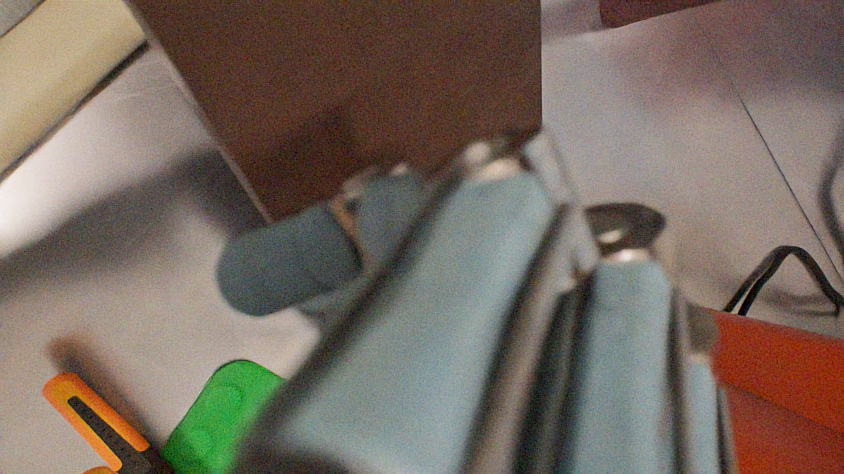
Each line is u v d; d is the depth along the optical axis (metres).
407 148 0.239
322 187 0.214
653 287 0.073
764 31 0.423
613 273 0.075
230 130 0.174
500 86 0.265
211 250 0.303
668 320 0.073
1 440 0.269
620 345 0.065
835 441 0.312
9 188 0.262
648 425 0.057
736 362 0.388
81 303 0.279
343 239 0.087
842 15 0.381
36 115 0.231
